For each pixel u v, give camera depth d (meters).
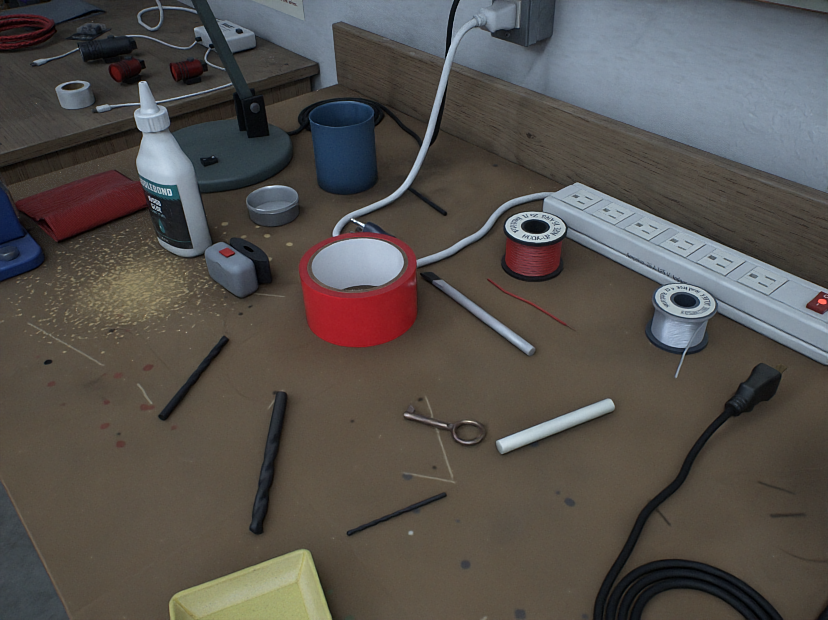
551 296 0.692
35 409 0.594
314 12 1.177
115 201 0.827
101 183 0.890
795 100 0.655
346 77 1.121
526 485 0.517
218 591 0.444
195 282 0.728
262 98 0.920
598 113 0.824
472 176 0.889
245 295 0.700
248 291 0.699
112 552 0.485
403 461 0.538
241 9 1.357
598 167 0.811
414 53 0.977
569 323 0.659
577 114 0.804
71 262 0.764
